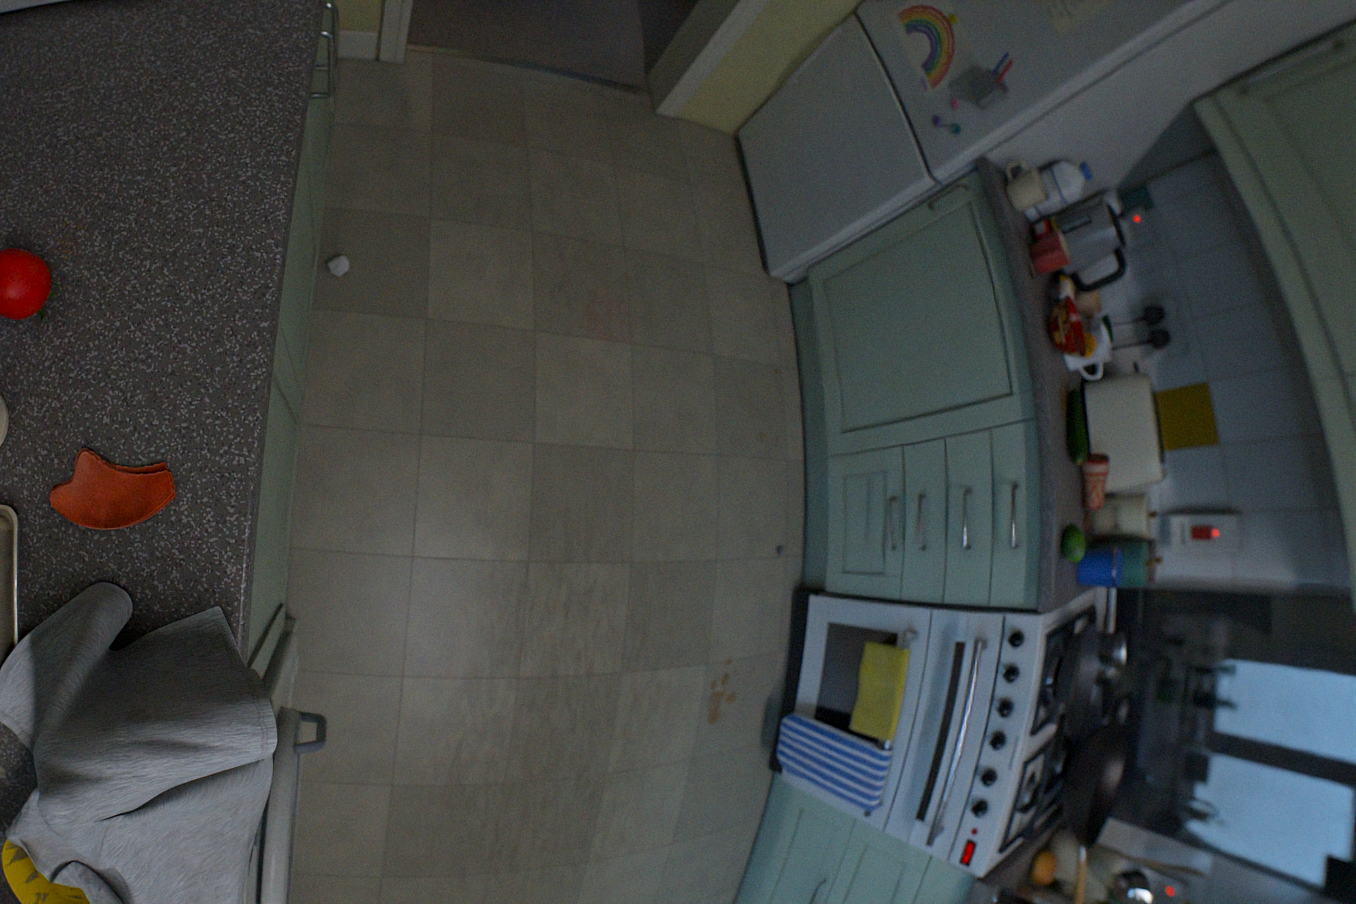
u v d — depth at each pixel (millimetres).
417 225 1450
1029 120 433
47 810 188
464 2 1636
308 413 1344
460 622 1265
